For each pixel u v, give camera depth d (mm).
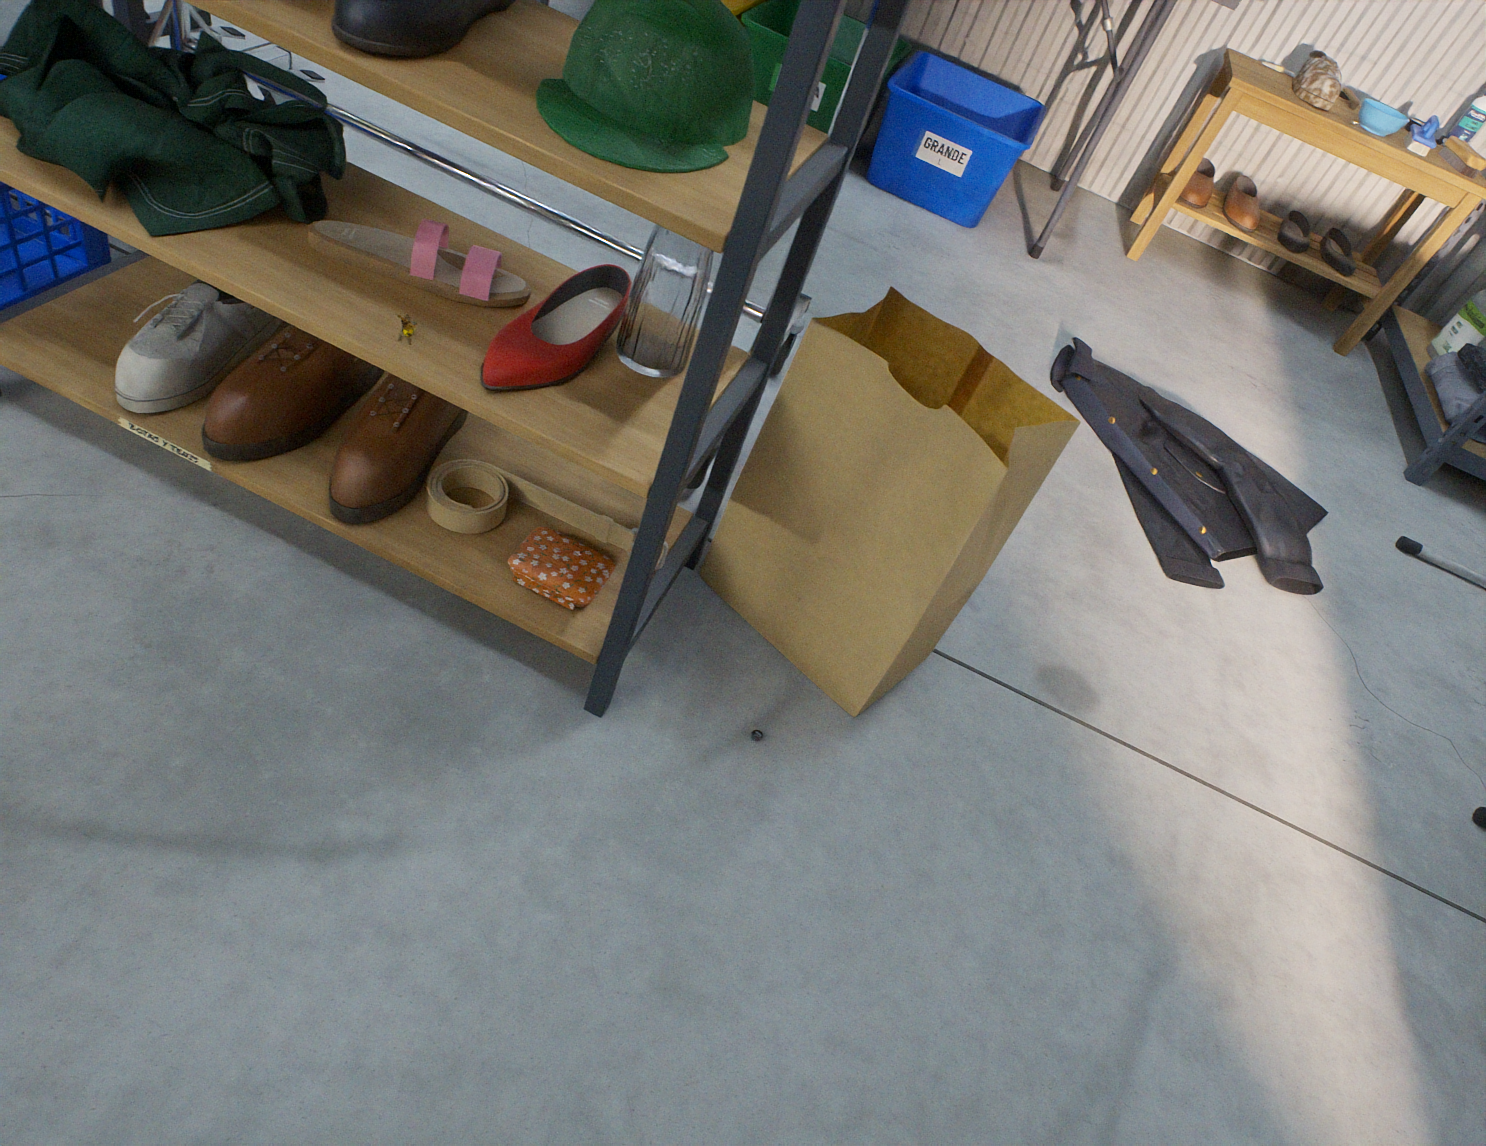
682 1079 910
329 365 1167
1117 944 1157
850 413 1122
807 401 1148
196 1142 770
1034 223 2749
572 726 1142
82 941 842
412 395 1142
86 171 933
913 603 1143
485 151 2073
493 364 932
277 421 1130
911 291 2214
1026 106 2703
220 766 984
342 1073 832
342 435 1217
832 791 1188
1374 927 1296
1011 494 1126
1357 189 2835
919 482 1091
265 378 1120
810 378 1131
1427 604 1924
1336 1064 1132
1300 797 1429
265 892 914
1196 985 1150
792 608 1270
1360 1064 1142
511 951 944
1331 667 1680
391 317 981
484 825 1025
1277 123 2476
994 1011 1051
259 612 1123
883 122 2482
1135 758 1383
